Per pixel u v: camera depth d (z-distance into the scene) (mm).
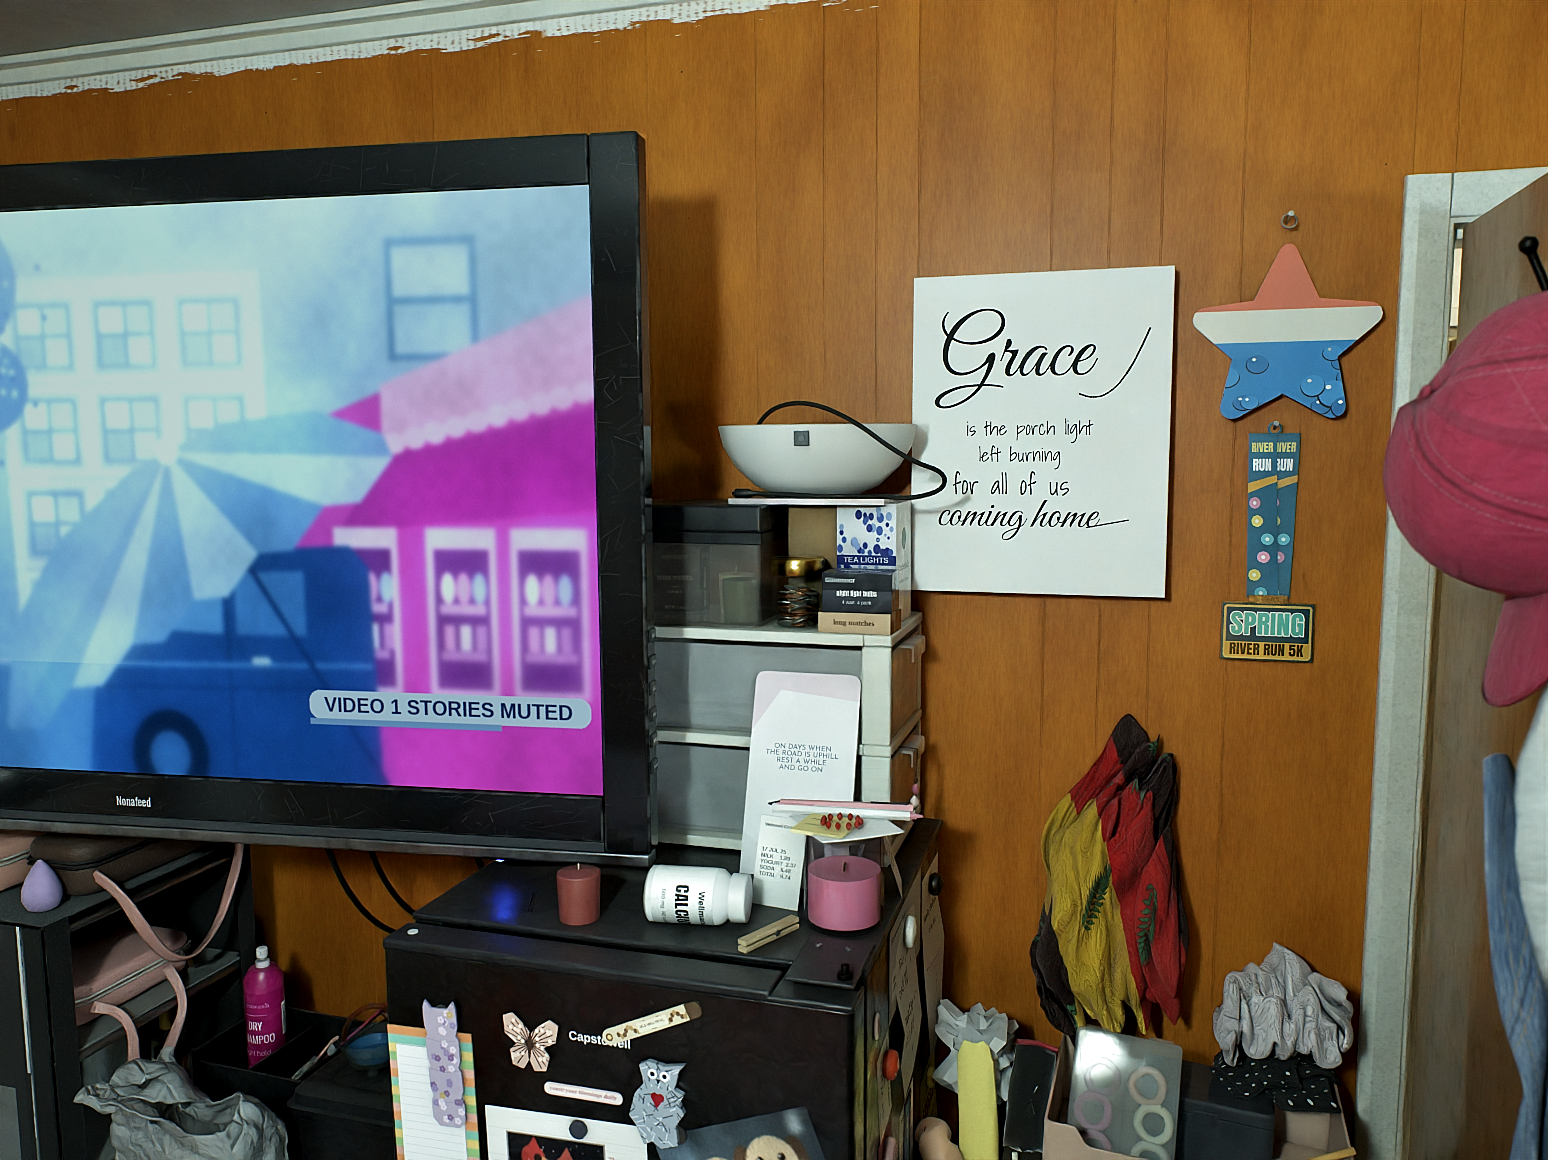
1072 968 1274
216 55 1576
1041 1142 1211
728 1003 971
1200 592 1296
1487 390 636
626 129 1431
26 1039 1368
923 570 1339
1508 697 678
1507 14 1153
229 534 1181
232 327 1155
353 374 1138
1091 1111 1287
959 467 1318
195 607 1197
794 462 1224
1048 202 1297
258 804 1205
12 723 1251
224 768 1212
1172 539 1299
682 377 1445
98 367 1185
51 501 1212
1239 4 1220
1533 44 1149
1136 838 1244
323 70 1544
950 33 1308
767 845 1137
